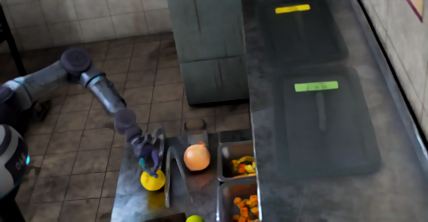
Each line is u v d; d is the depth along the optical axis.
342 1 1.401
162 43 4.097
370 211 0.849
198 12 2.988
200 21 3.021
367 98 1.072
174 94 3.552
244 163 1.745
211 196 1.598
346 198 0.877
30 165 3.183
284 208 0.879
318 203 0.877
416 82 0.944
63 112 3.564
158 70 3.807
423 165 0.897
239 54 3.146
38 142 3.347
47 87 1.522
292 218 0.861
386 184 0.888
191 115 3.352
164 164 1.735
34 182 3.060
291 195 0.899
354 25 1.298
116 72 3.862
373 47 1.183
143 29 4.201
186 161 1.659
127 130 1.531
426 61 0.874
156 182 1.605
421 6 0.862
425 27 0.859
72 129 3.404
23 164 1.327
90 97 3.658
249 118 3.253
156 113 3.416
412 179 0.889
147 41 4.152
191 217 1.471
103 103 1.564
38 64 4.112
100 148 3.220
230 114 3.308
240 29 3.049
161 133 1.830
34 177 3.094
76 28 4.194
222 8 2.973
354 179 0.907
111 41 4.232
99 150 3.207
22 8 4.089
